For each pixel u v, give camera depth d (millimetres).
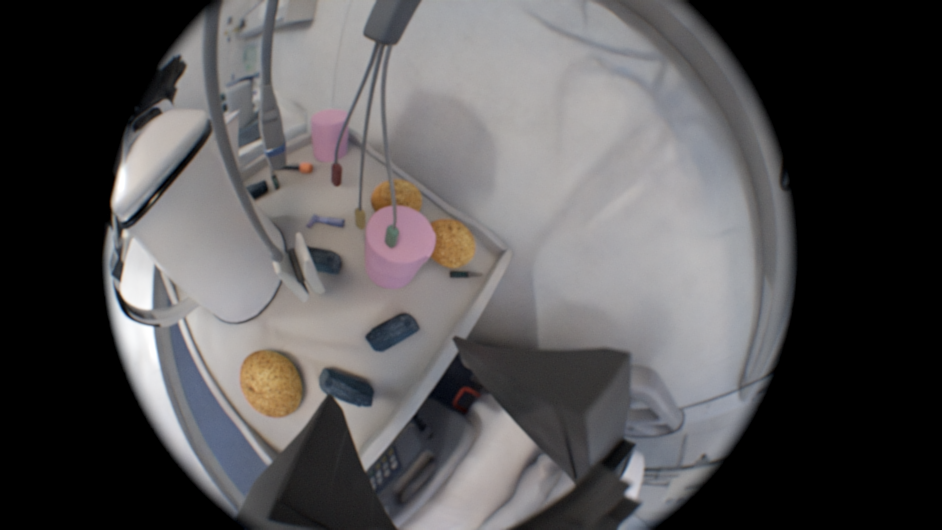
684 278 184
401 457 382
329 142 246
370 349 181
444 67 222
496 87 214
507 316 569
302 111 447
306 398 126
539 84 181
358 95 78
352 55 256
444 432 377
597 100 153
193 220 50
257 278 130
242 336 122
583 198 251
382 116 80
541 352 52
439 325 223
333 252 203
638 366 196
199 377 319
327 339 168
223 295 93
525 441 323
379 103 325
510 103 221
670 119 98
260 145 382
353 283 209
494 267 280
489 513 171
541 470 224
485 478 244
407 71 250
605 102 148
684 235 160
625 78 108
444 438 354
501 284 489
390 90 293
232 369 96
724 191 74
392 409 156
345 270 212
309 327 165
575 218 279
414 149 366
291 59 310
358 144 317
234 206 91
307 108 444
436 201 312
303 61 305
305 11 137
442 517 152
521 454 299
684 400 258
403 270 177
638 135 145
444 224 257
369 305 204
